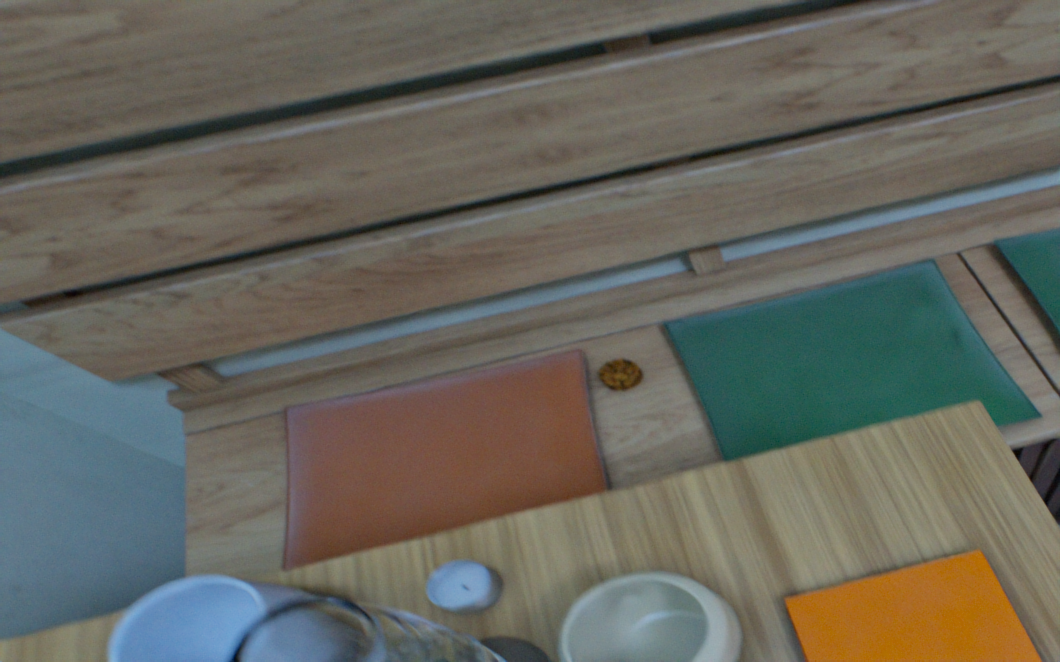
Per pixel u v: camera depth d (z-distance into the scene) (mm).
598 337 902
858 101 719
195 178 610
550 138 665
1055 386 838
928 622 397
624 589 395
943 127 778
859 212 913
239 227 661
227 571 769
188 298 715
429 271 766
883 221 940
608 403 850
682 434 825
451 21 554
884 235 930
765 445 770
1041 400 826
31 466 796
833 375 806
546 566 441
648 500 459
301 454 792
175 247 662
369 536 739
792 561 436
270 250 734
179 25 509
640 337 894
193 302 721
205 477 826
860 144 769
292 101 575
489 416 800
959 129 787
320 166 630
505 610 429
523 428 791
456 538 453
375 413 809
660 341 890
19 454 789
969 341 823
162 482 960
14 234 611
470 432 791
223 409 870
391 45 558
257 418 867
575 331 903
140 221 631
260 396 877
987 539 437
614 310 918
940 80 723
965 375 799
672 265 908
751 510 453
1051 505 1131
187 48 523
